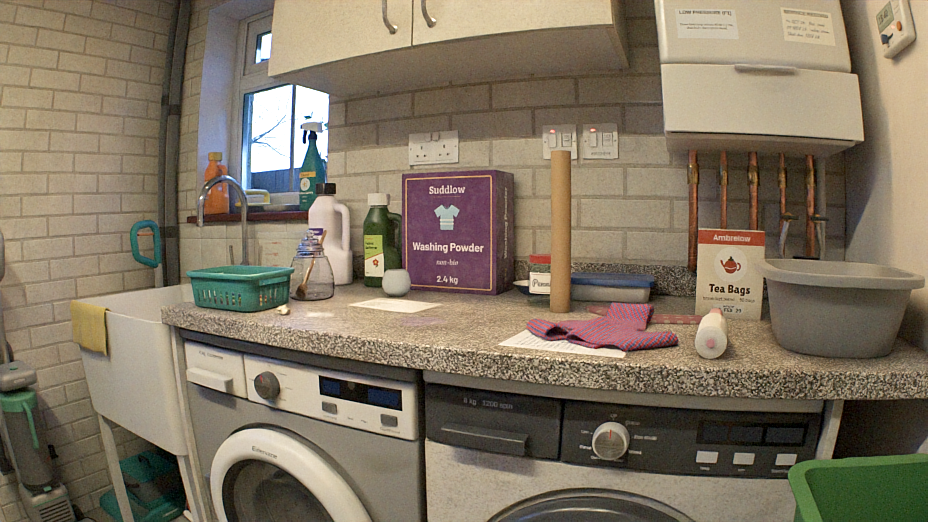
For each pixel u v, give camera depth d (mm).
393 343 747
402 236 1270
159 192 1790
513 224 1263
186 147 1786
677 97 835
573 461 702
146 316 1494
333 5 1097
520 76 1251
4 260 1083
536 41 988
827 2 699
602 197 1203
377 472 835
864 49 729
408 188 1251
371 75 1248
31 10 1144
